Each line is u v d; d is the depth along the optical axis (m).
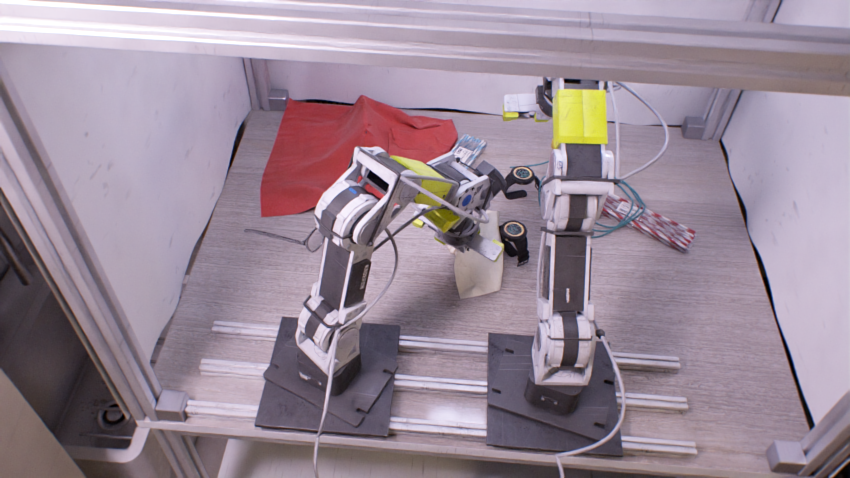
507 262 1.345
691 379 1.183
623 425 1.124
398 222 1.408
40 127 0.818
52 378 1.787
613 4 1.425
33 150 0.728
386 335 1.197
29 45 0.782
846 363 1.055
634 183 1.499
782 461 1.051
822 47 0.552
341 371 1.072
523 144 1.576
